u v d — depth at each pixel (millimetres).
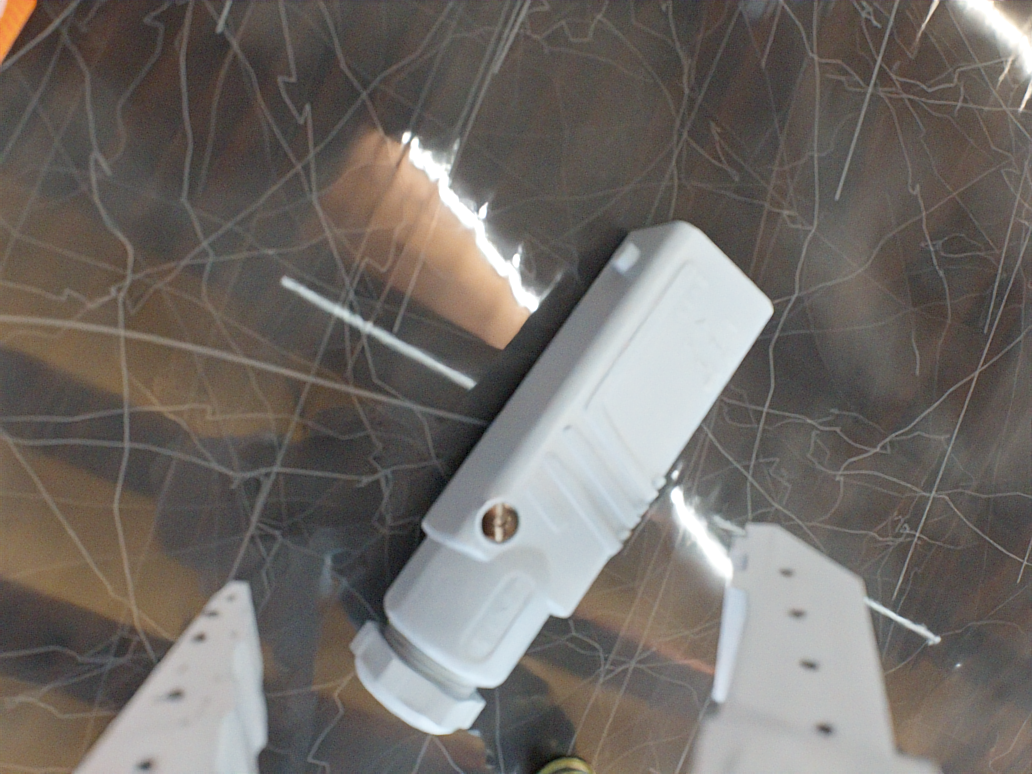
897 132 170
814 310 168
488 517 122
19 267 116
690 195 154
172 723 75
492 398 145
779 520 171
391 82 132
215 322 127
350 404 136
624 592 160
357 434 137
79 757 127
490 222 141
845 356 172
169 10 119
